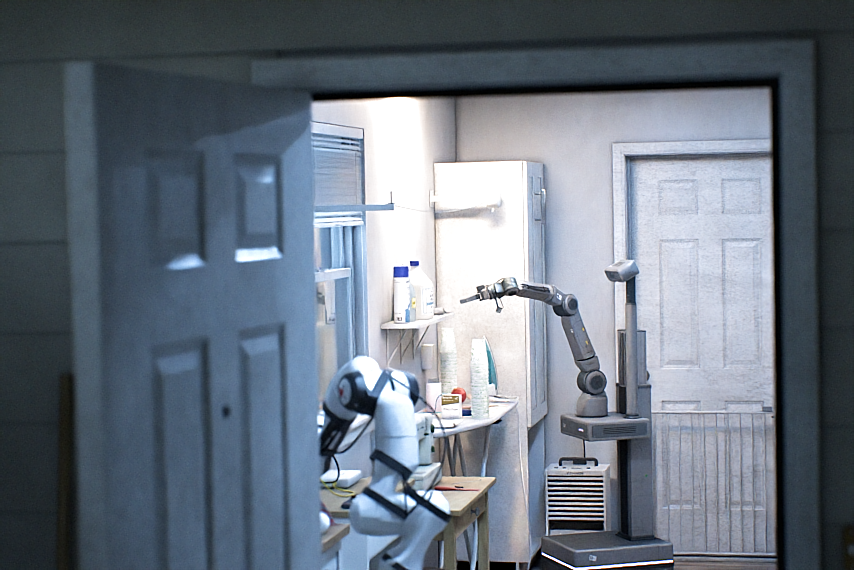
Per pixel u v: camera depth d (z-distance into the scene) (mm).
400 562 4756
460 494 7085
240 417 3220
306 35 3585
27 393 3733
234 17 3613
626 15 3462
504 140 9592
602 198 9506
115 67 2766
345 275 7557
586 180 9518
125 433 2789
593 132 9500
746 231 9473
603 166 9497
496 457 9065
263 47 3602
